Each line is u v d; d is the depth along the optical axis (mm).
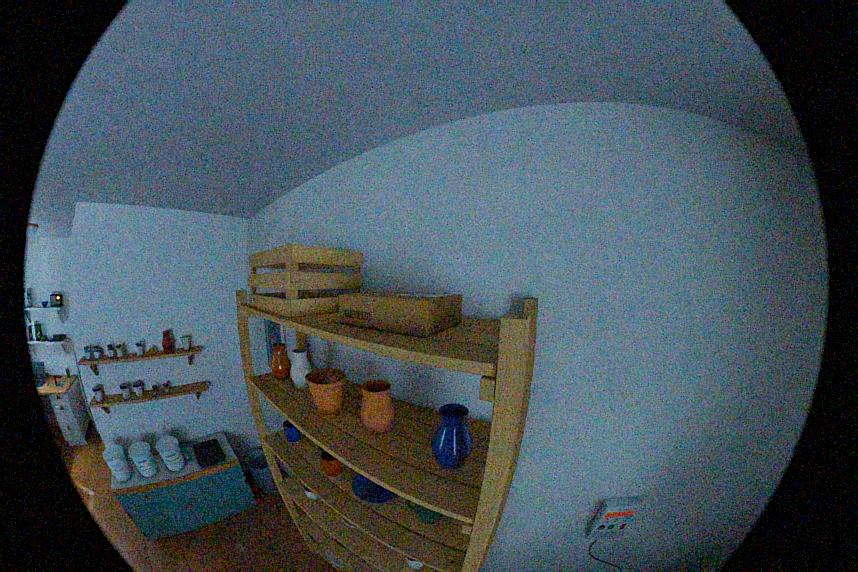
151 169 483
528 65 393
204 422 1140
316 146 795
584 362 506
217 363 1373
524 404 534
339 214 963
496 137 619
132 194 551
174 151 477
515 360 258
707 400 266
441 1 240
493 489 261
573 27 231
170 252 1026
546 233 562
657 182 383
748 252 193
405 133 768
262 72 349
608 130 443
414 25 307
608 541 333
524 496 553
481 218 654
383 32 321
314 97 512
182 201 949
